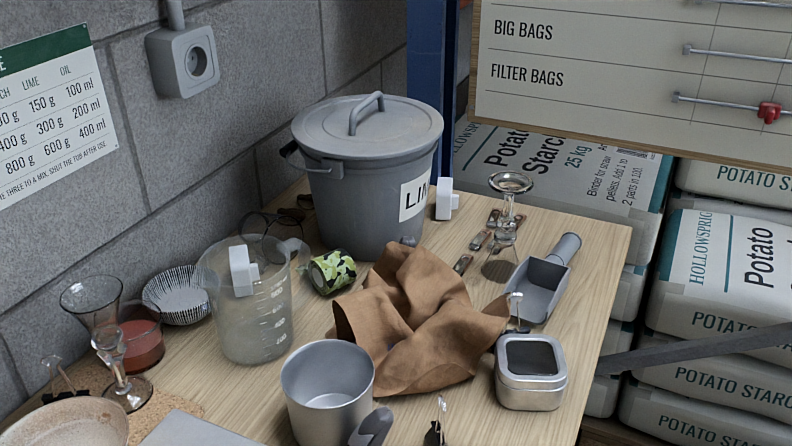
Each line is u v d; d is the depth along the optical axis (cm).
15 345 75.3
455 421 74.5
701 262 143.0
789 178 153.4
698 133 101.4
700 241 150.1
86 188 79.7
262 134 111.6
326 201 96.7
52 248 77.1
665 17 95.2
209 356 84.0
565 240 100.1
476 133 163.0
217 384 79.8
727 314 134.5
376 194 93.1
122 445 62.6
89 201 80.6
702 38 94.5
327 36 124.3
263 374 81.2
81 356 84.3
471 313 76.8
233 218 109.2
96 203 81.7
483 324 75.9
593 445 167.4
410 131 94.8
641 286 142.1
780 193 155.8
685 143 103.0
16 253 72.8
